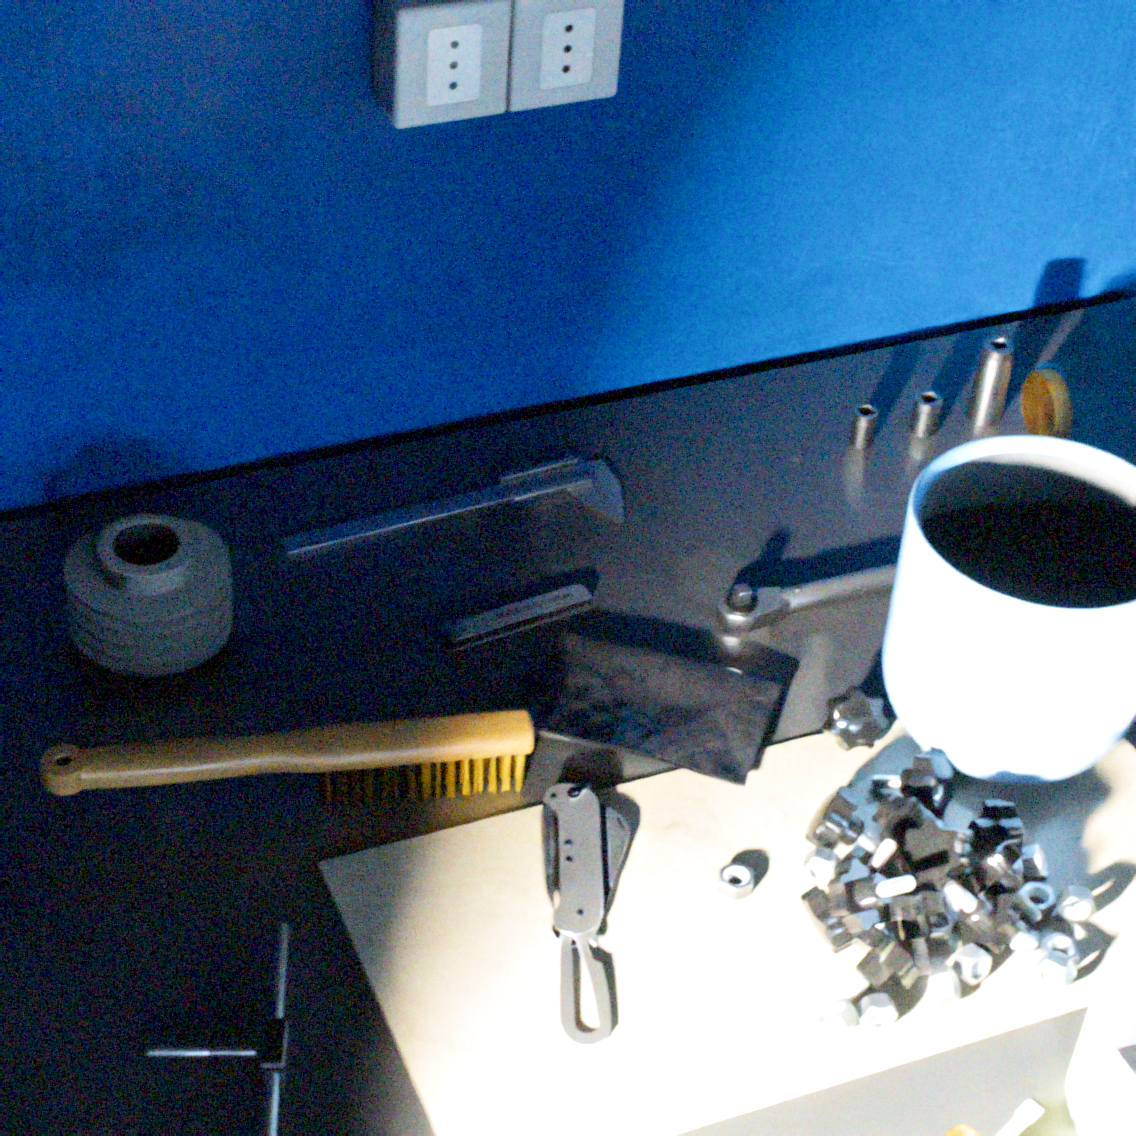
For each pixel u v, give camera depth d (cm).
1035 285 181.9
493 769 138.1
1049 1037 128.1
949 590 132.2
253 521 156.9
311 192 151.1
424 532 157.1
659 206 162.8
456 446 164.4
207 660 146.5
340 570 153.7
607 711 143.3
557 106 154.2
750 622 150.6
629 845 136.4
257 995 127.0
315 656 147.4
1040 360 176.7
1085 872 137.0
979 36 164.3
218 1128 120.4
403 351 162.1
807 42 158.8
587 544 157.2
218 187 148.2
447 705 144.8
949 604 132.7
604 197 160.4
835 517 161.0
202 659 144.4
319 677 146.0
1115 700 135.5
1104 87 171.8
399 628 149.8
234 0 140.5
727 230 166.5
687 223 164.7
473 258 159.4
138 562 146.3
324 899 132.4
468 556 155.5
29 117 140.1
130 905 131.2
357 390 162.6
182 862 133.8
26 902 130.9
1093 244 181.5
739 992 128.7
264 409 160.6
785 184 165.9
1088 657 131.9
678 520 159.7
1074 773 139.6
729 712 143.6
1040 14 165.1
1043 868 136.0
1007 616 130.5
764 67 158.8
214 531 155.9
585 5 144.8
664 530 158.8
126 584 141.3
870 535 159.8
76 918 130.2
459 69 144.2
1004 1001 129.3
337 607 151.0
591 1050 125.1
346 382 161.8
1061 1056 127.2
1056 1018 129.1
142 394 155.9
